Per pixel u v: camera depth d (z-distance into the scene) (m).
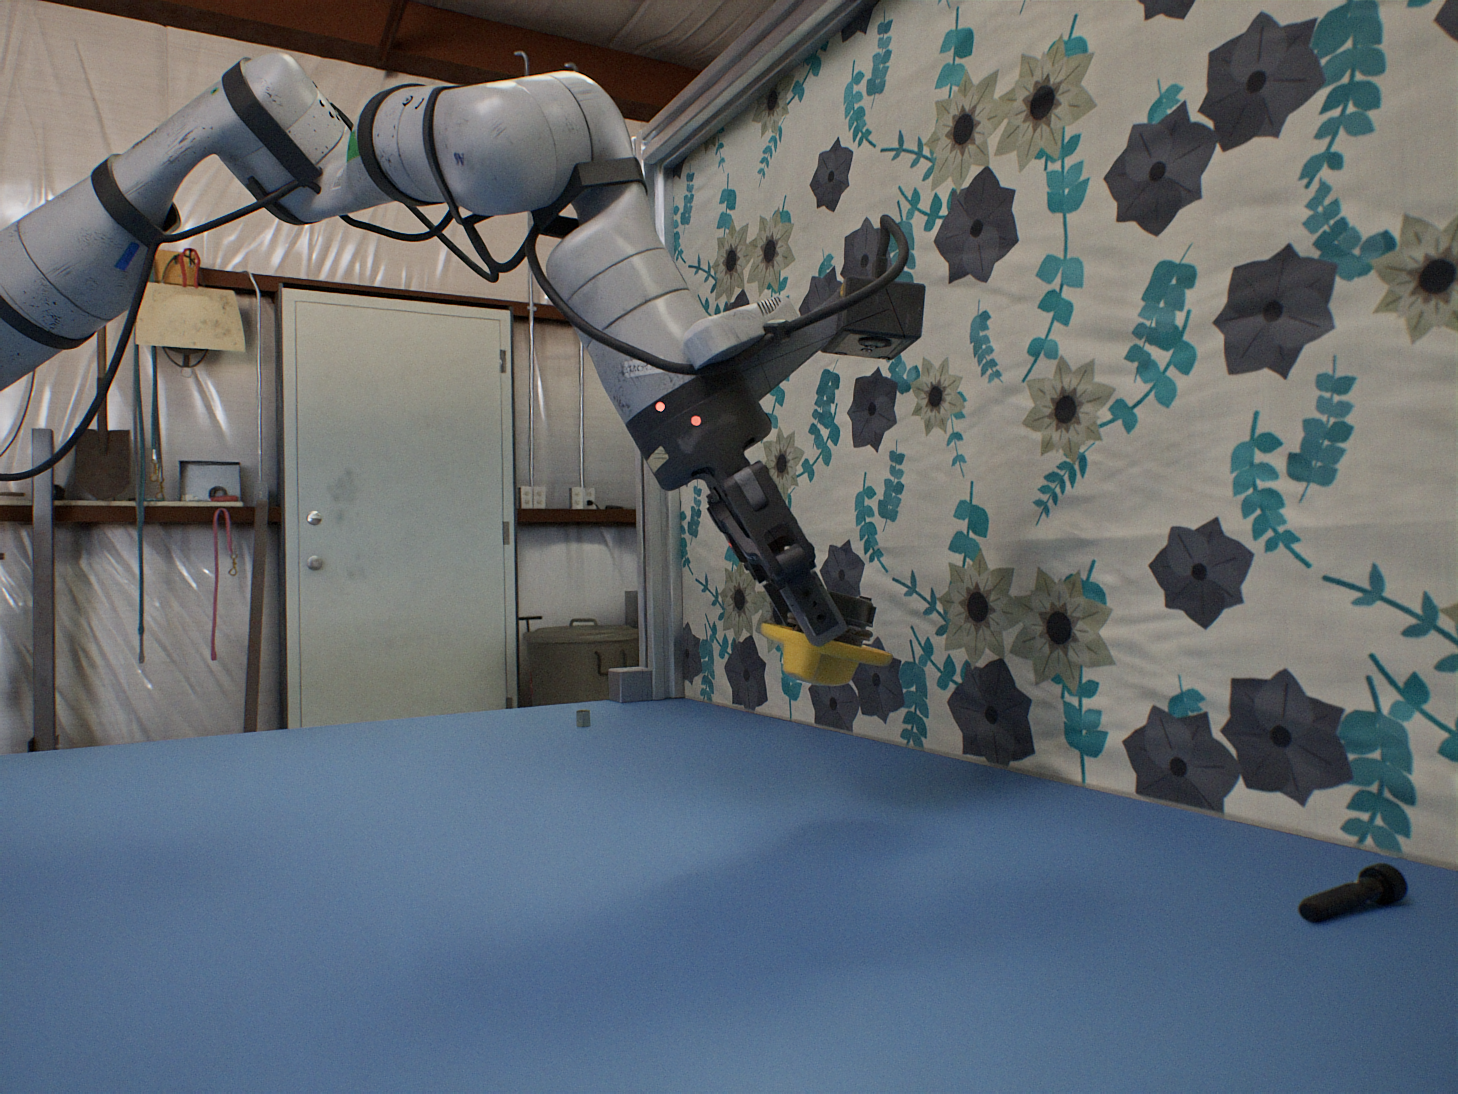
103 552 4.304
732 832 0.572
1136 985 0.354
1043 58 0.689
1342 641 0.518
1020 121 0.708
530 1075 0.301
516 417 5.168
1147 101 0.617
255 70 0.737
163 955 0.405
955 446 0.770
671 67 5.430
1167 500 0.607
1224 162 0.573
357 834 0.587
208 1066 0.311
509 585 4.919
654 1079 0.297
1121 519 0.637
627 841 0.558
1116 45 0.637
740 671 1.061
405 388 4.718
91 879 0.511
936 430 0.788
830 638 0.556
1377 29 0.500
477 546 4.852
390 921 0.438
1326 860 0.493
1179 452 0.600
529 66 5.055
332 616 4.534
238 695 4.528
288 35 4.594
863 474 0.871
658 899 0.459
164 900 0.474
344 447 4.582
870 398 0.862
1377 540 0.502
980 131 0.743
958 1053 0.308
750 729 0.933
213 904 0.467
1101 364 0.649
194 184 4.513
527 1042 0.322
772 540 0.559
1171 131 0.603
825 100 0.916
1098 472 0.652
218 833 0.597
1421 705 0.485
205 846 0.569
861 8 0.858
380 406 4.662
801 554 0.530
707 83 1.036
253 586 4.271
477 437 4.869
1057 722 0.684
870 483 0.863
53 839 0.593
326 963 0.392
